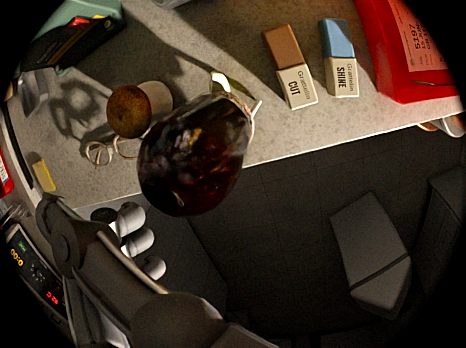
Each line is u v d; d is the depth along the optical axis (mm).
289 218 1448
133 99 176
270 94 241
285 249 1595
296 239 1536
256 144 271
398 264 748
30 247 512
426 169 1149
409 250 1536
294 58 196
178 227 1279
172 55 228
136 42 221
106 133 284
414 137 1064
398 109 223
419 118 220
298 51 192
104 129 281
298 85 208
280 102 244
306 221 1448
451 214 818
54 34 140
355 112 236
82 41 201
